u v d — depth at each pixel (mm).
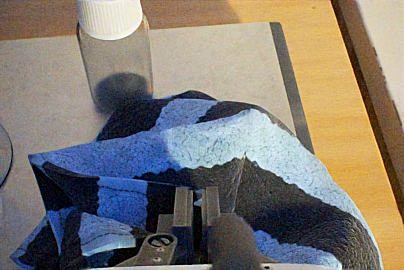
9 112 348
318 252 270
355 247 276
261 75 369
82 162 291
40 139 339
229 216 75
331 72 426
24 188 322
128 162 283
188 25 446
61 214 290
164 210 279
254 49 380
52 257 287
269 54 378
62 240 270
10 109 350
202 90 361
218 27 390
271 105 357
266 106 356
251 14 454
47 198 292
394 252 353
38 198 319
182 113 309
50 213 288
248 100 358
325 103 411
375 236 358
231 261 60
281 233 290
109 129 318
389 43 443
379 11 460
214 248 66
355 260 274
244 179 295
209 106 309
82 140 340
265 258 208
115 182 269
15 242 305
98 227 257
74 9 452
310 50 437
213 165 276
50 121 346
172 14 452
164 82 364
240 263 60
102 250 253
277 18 453
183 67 371
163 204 278
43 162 276
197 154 276
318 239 278
